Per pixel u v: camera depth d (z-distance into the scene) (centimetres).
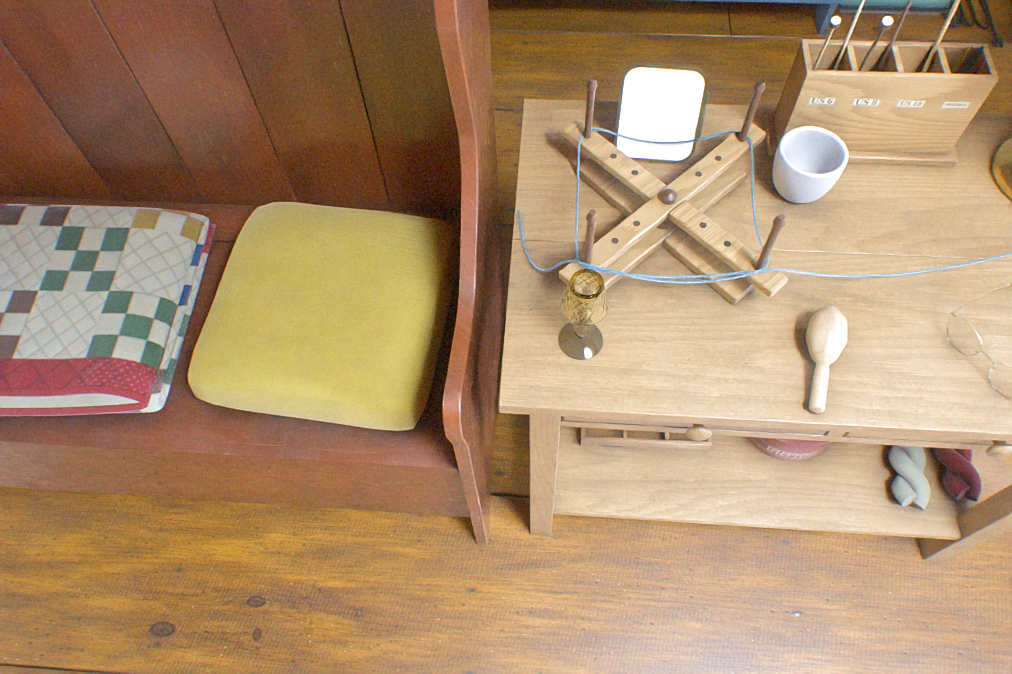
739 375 95.1
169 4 109.0
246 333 119.9
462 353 102.9
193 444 124.1
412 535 158.9
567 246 105.5
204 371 118.5
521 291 102.2
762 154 112.5
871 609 149.0
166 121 129.7
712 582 152.4
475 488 126.2
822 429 93.1
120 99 126.0
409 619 150.8
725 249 96.7
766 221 106.5
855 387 93.9
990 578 151.2
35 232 139.3
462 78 87.5
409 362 117.8
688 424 104.4
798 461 147.5
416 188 140.1
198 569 156.9
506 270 190.6
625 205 106.4
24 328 129.7
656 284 102.1
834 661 144.7
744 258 95.9
